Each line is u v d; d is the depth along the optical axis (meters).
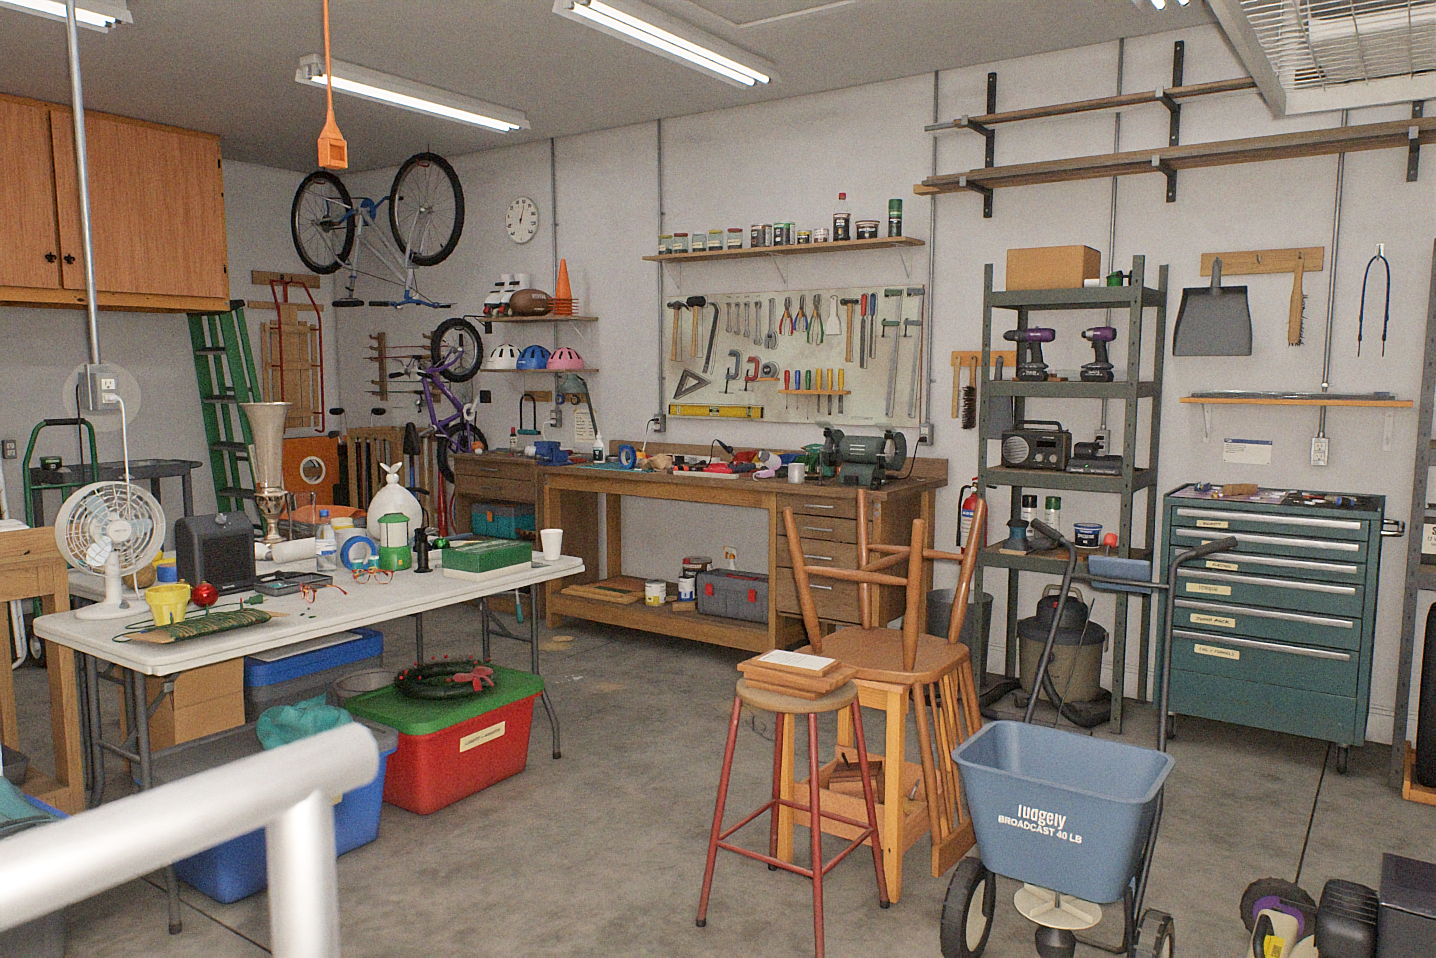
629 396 5.786
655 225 5.563
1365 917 2.056
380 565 3.364
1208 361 4.050
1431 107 3.568
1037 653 4.127
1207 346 3.971
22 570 2.804
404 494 3.913
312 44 4.196
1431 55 2.535
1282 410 3.919
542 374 6.163
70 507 2.655
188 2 3.715
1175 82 3.997
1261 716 3.630
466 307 6.491
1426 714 3.198
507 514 5.850
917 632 2.581
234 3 3.723
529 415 6.260
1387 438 3.709
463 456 5.833
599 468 5.085
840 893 2.730
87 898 2.705
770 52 4.289
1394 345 3.695
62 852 0.450
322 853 0.556
